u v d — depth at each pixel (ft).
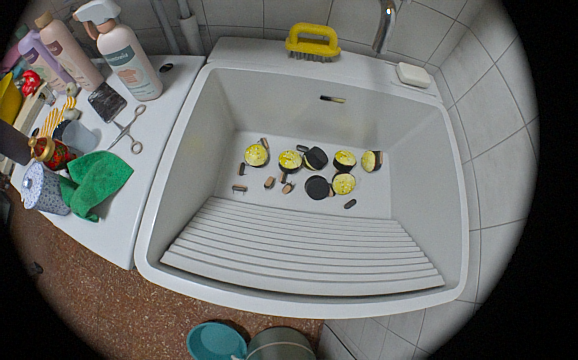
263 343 2.032
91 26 0.784
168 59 1.558
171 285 0.735
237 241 1.156
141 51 1.043
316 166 1.773
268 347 1.882
